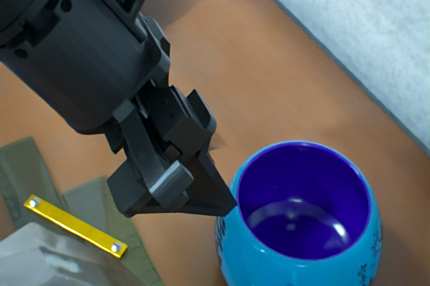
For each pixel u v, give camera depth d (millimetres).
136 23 395
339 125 648
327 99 665
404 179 615
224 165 619
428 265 567
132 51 393
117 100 392
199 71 682
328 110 658
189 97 406
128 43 391
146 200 392
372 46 666
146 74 393
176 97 390
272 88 672
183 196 360
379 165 623
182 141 383
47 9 369
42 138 632
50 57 371
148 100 401
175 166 353
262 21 724
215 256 568
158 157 363
